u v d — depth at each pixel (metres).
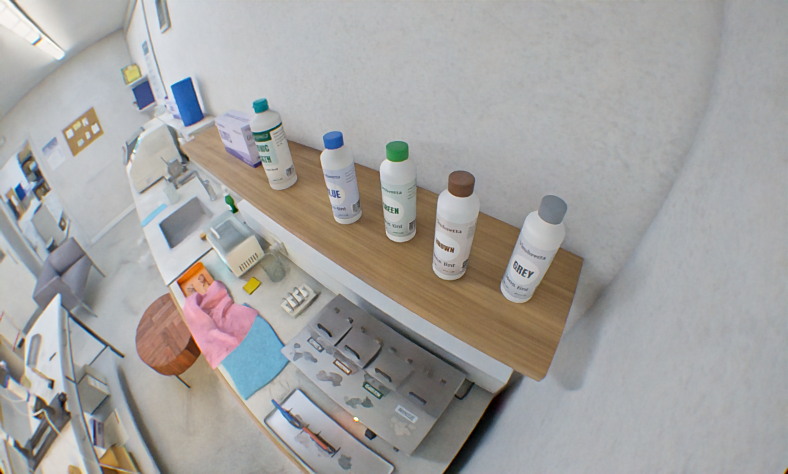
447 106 0.418
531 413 0.436
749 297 0.067
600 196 0.338
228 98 0.880
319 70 0.531
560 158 0.350
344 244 0.463
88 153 2.220
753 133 0.074
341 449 0.646
